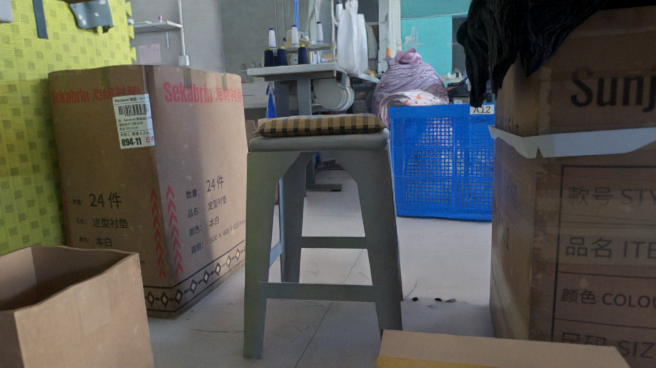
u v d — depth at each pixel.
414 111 1.799
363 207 0.786
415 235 1.633
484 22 0.602
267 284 0.831
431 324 0.962
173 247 1.025
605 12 0.467
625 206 0.494
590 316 0.529
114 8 1.284
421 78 3.017
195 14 3.864
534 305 0.552
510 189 0.666
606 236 0.506
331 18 2.346
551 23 0.452
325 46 2.392
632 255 0.501
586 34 0.478
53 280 0.680
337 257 1.427
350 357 0.847
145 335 0.633
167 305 1.032
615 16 0.464
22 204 1.005
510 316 0.672
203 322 1.016
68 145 1.015
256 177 0.816
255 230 0.827
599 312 0.524
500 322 0.798
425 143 1.819
